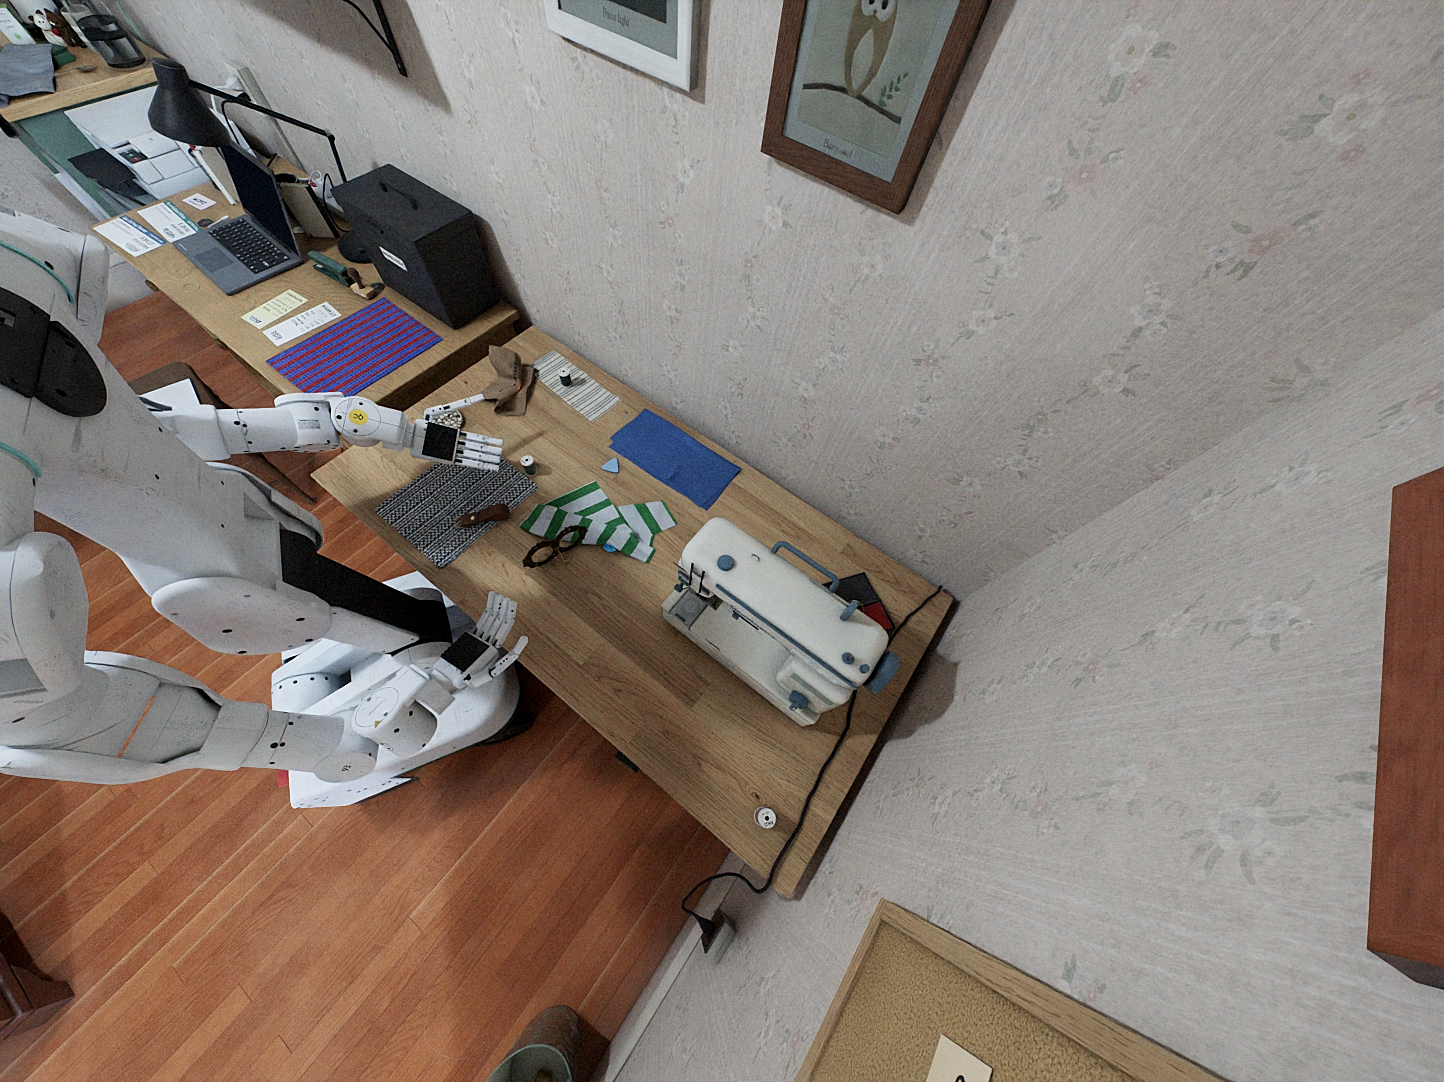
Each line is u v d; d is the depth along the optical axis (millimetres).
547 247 1133
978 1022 357
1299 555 388
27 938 1251
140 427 534
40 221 522
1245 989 249
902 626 1022
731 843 822
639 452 1186
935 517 969
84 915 1279
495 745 1533
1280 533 419
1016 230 566
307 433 862
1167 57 418
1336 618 330
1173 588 495
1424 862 210
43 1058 1156
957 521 940
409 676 748
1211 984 263
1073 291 573
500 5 773
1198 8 392
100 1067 1155
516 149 973
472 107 967
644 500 1126
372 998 1243
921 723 845
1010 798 508
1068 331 605
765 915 912
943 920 479
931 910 504
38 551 371
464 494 1098
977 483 849
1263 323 494
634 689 928
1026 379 676
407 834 1409
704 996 921
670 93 704
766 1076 574
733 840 824
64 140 1570
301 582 780
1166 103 435
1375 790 239
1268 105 403
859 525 1139
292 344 1255
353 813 1424
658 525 1095
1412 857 213
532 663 938
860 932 594
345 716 742
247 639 744
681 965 1170
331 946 1284
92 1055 1163
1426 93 358
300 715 698
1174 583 498
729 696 934
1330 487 404
